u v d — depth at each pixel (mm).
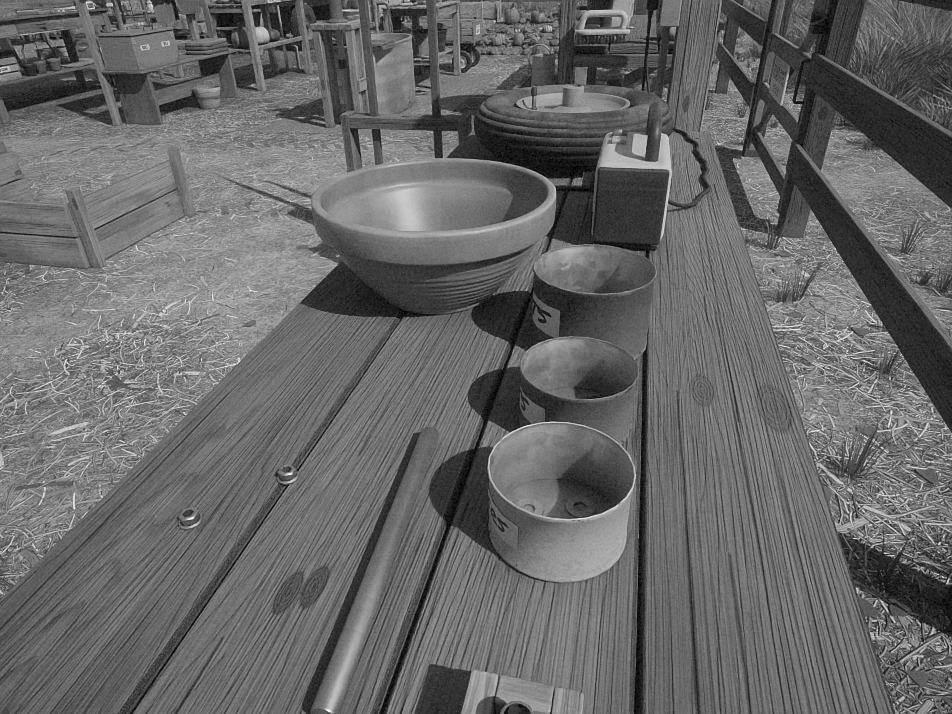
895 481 1722
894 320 1732
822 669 374
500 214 842
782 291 2694
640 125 1156
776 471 517
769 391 611
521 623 405
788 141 4786
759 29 4226
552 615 409
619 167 852
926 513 1623
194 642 399
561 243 937
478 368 657
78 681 380
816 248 3070
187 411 2076
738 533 463
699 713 354
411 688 371
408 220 865
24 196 3907
